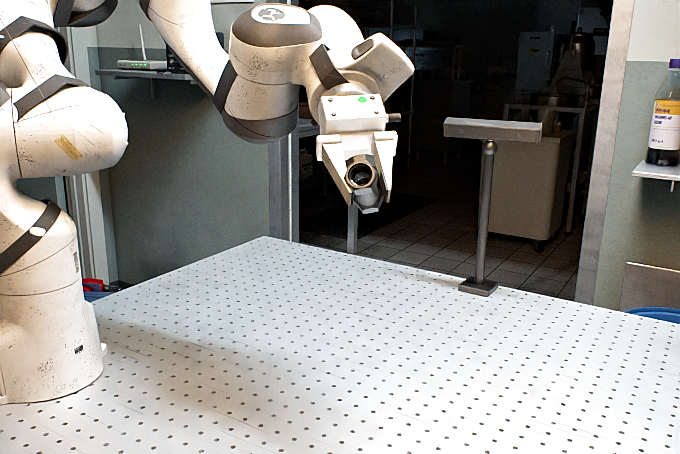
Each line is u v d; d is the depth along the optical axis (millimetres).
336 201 5108
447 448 724
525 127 1080
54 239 780
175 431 747
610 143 1730
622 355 952
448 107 6659
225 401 811
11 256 759
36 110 737
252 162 2415
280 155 2338
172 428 753
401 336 1002
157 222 2778
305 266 1309
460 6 8831
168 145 2632
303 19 763
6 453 702
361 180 643
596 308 1124
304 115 3035
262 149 2375
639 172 1527
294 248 1423
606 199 1769
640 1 1616
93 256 2868
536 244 3898
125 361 908
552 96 4239
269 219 2436
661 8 1595
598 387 861
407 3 9229
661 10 1596
